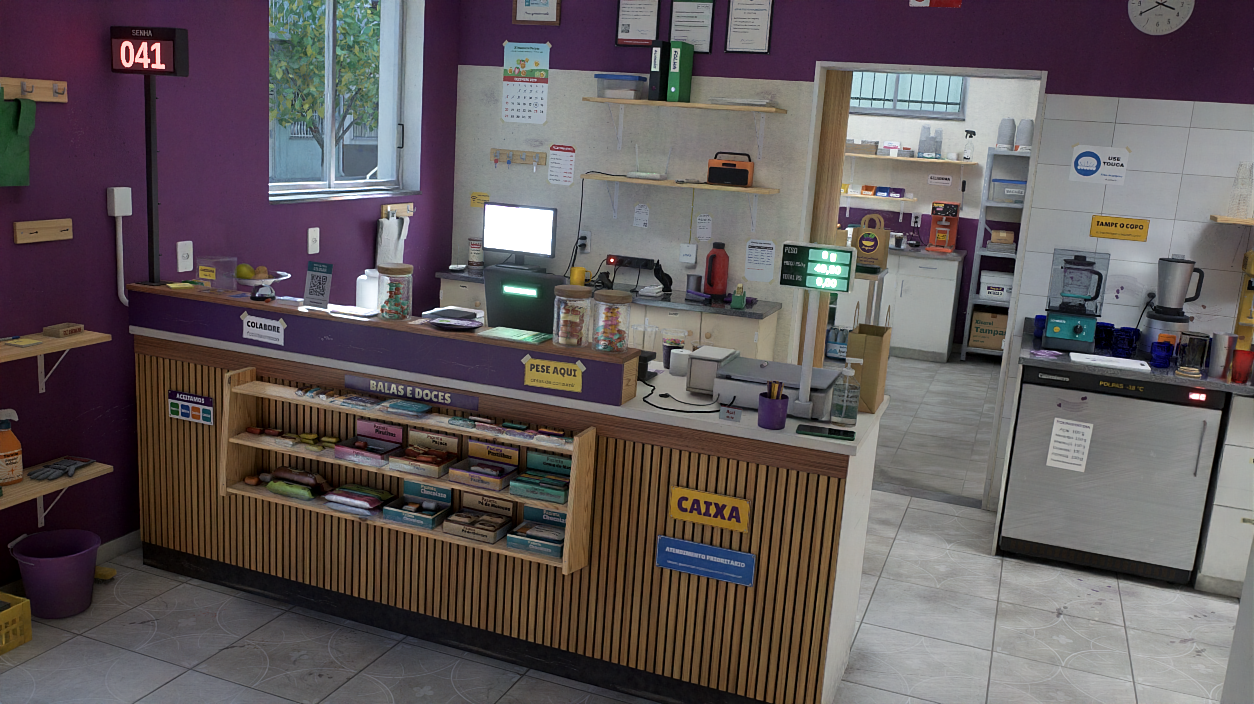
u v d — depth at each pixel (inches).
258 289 142.26
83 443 151.04
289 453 136.34
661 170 218.57
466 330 131.69
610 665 130.68
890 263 340.73
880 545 184.12
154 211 147.69
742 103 201.15
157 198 147.87
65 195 142.70
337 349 137.23
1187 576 172.25
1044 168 191.81
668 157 215.21
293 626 141.95
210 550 151.41
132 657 131.28
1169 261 174.83
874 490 212.88
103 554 156.79
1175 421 168.22
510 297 140.98
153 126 145.48
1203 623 161.19
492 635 136.37
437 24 221.83
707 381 130.24
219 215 170.22
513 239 224.43
